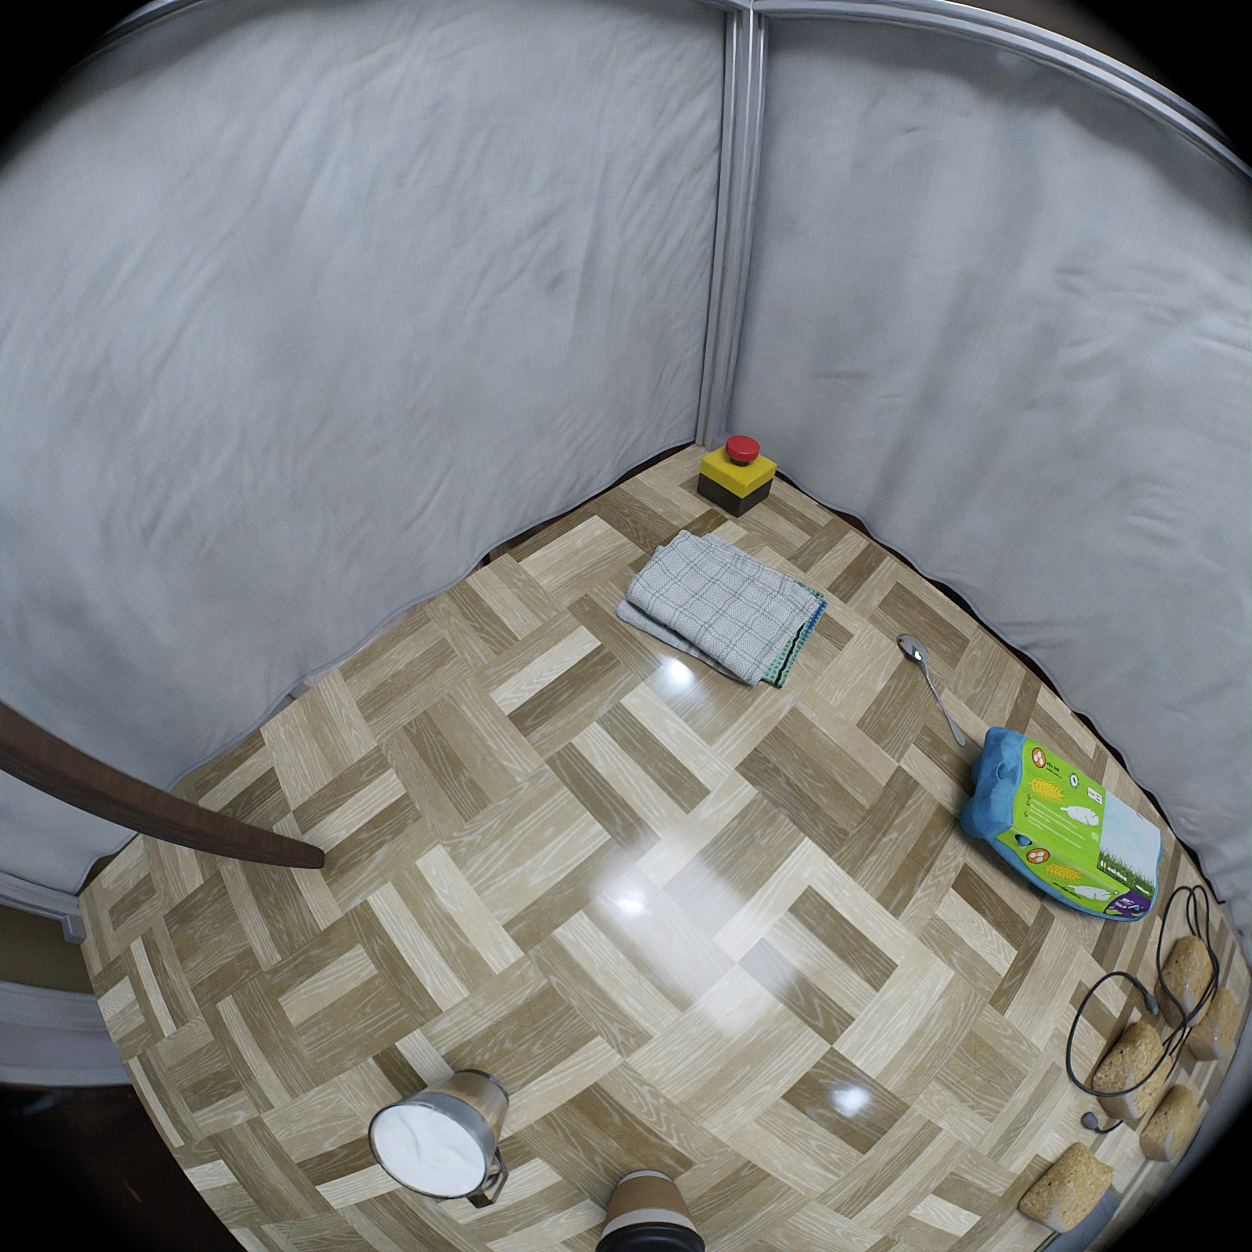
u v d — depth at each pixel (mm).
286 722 401
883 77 147
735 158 292
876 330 356
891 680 415
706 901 317
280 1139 166
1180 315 105
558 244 302
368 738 394
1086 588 318
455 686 424
